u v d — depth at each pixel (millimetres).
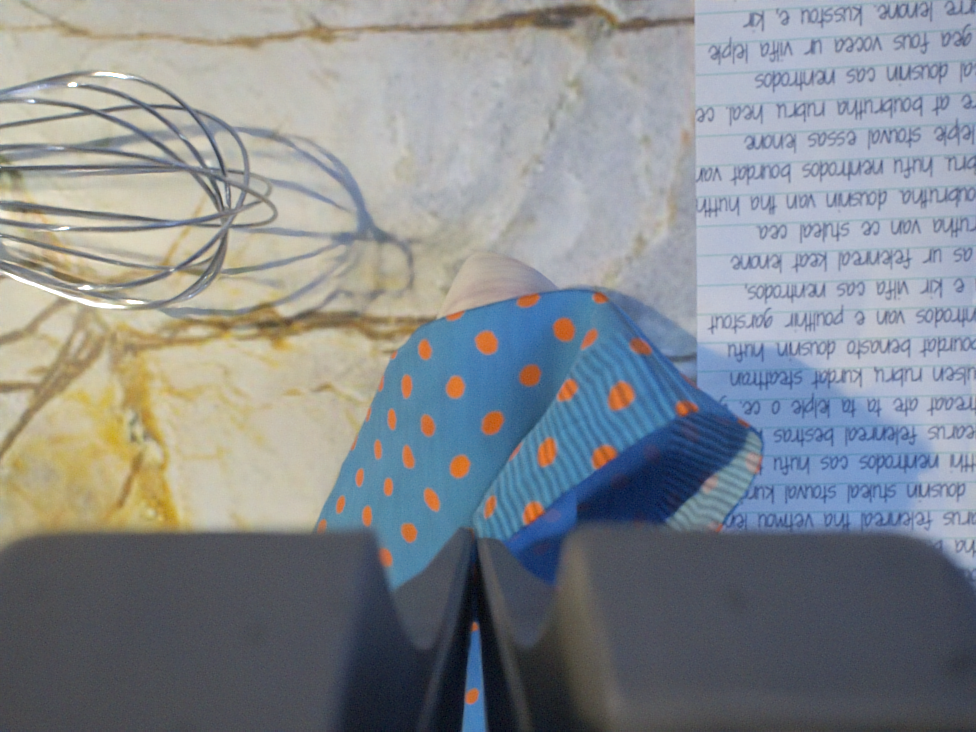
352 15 200
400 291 206
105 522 218
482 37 199
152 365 213
